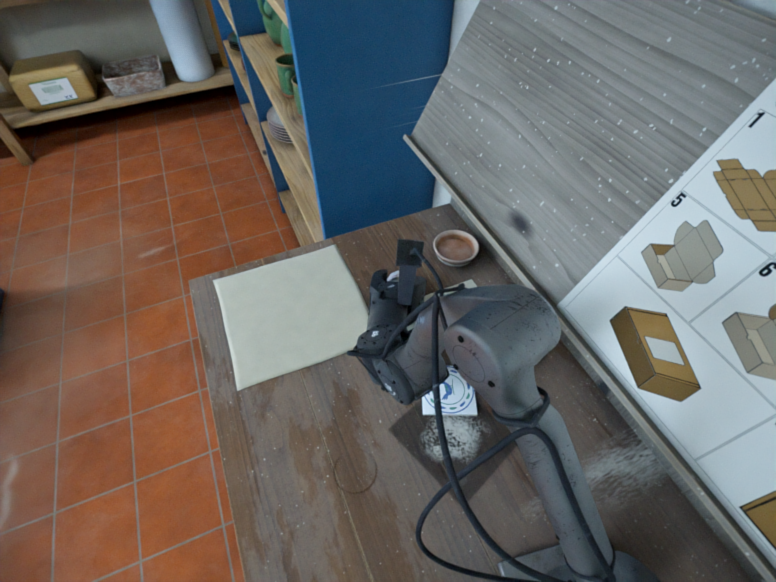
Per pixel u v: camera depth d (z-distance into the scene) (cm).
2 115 228.0
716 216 38.3
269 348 76.3
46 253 200.7
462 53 65.2
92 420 148.9
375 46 78.2
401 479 62.4
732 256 37.3
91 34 258.6
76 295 184.6
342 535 57.7
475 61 63.0
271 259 90.3
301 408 69.3
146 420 149.2
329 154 91.5
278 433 66.6
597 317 47.4
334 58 76.8
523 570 32.2
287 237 208.2
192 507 131.6
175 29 241.8
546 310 31.8
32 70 228.9
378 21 75.1
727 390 37.4
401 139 96.4
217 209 221.2
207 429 147.4
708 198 38.8
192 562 122.2
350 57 77.8
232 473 62.7
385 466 63.6
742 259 36.7
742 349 36.6
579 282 49.2
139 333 172.3
